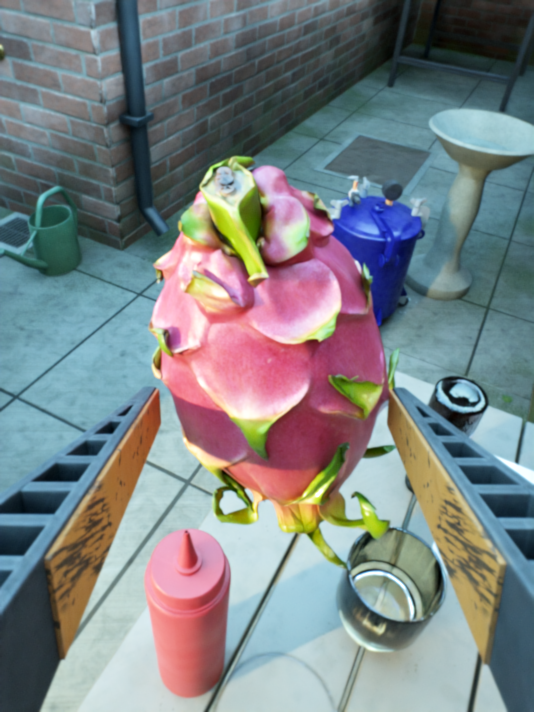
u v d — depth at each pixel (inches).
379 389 6.08
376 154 123.98
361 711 16.46
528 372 72.55
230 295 5.23
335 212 68.48
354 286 5.80
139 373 67.40
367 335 6.04
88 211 85.88
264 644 17.68
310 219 5.54
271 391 5.56
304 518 7.38
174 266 5.67
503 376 71.61
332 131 133.12
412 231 67.83
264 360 5.47
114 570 48.95
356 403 5.73
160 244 89.67
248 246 4.70
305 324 5.34
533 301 85.00
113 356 69.31
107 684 16.53
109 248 87.79
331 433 6.04
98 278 81.63
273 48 109.17
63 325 73.13
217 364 5.57
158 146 86.17
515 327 79.67
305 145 125.38
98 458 4.72
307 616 18.43
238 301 5.20
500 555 3.45
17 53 73.60
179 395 6.26
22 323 72.84
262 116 115.68
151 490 55.30
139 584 48.16
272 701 16.50
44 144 81.42
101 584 47.95
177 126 88.94
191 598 11.99
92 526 4.22
